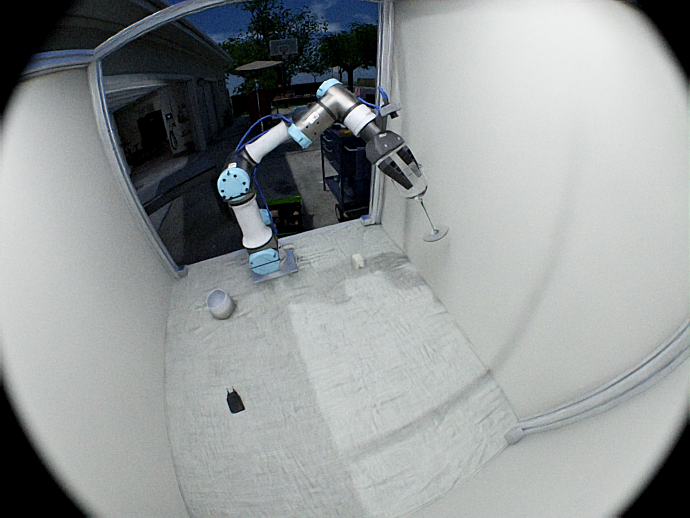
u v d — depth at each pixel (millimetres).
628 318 138
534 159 283
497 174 375
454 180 502
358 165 1825
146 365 381
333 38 9705
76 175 204
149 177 3963
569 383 248
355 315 657
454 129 441
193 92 3687
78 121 163
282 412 437
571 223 245
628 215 134
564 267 273
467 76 337
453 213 541
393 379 512
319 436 399
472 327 560
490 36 232
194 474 251
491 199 411
